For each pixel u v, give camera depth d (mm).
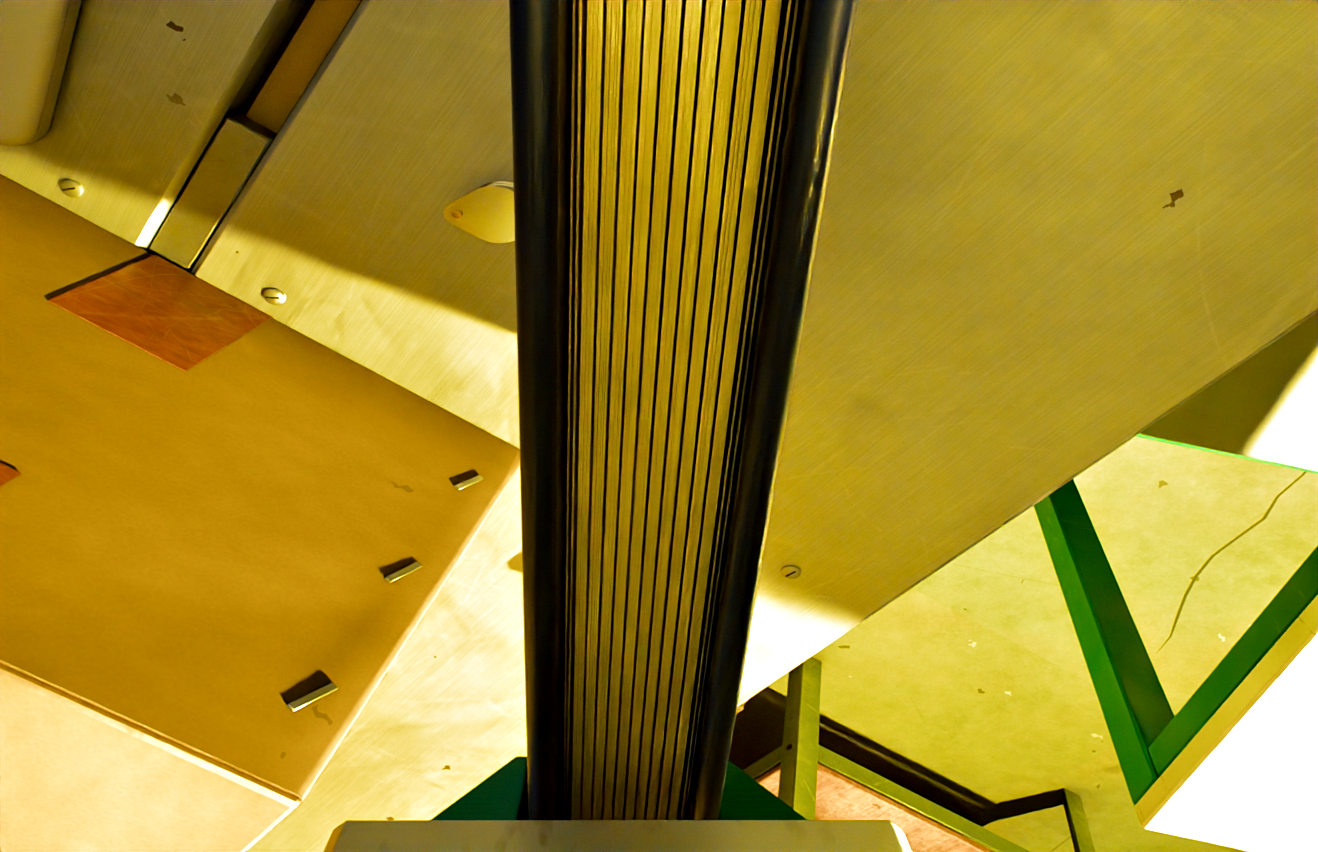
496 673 489
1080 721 1436
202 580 282
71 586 259
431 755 528
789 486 408
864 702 1475
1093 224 335
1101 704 588
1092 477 1225
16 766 251
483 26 329
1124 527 1256
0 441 283
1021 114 320
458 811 163
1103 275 344
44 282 346
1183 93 311
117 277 368
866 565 423
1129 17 302
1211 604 1299
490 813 162
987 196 335
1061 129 321
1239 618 1304
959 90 319
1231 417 824
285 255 384
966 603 1353
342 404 378
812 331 370
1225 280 339
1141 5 300
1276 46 300
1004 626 1365
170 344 353
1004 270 348
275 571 298
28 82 349
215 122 361
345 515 332
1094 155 324
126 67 353
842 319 366
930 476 396
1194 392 362
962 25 309
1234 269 337
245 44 343
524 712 500
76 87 360
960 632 1381
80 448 296
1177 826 502
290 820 576
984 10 306
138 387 329
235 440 333
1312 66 302
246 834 253
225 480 316
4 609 245
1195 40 302
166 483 303
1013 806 1547
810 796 1207
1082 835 1436
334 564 313
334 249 379
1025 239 341
